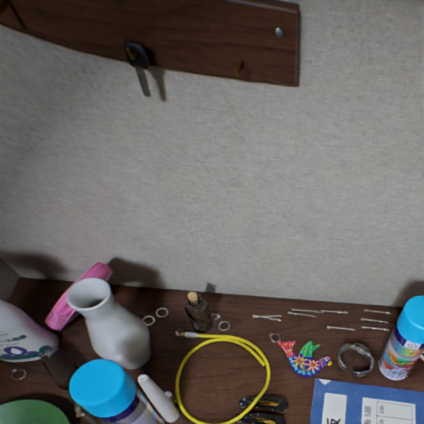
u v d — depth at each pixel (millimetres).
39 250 722
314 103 482
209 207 625
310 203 613
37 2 410
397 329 647
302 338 788
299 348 777
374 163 551
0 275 744
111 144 536
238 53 425
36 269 769
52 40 431
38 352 694
